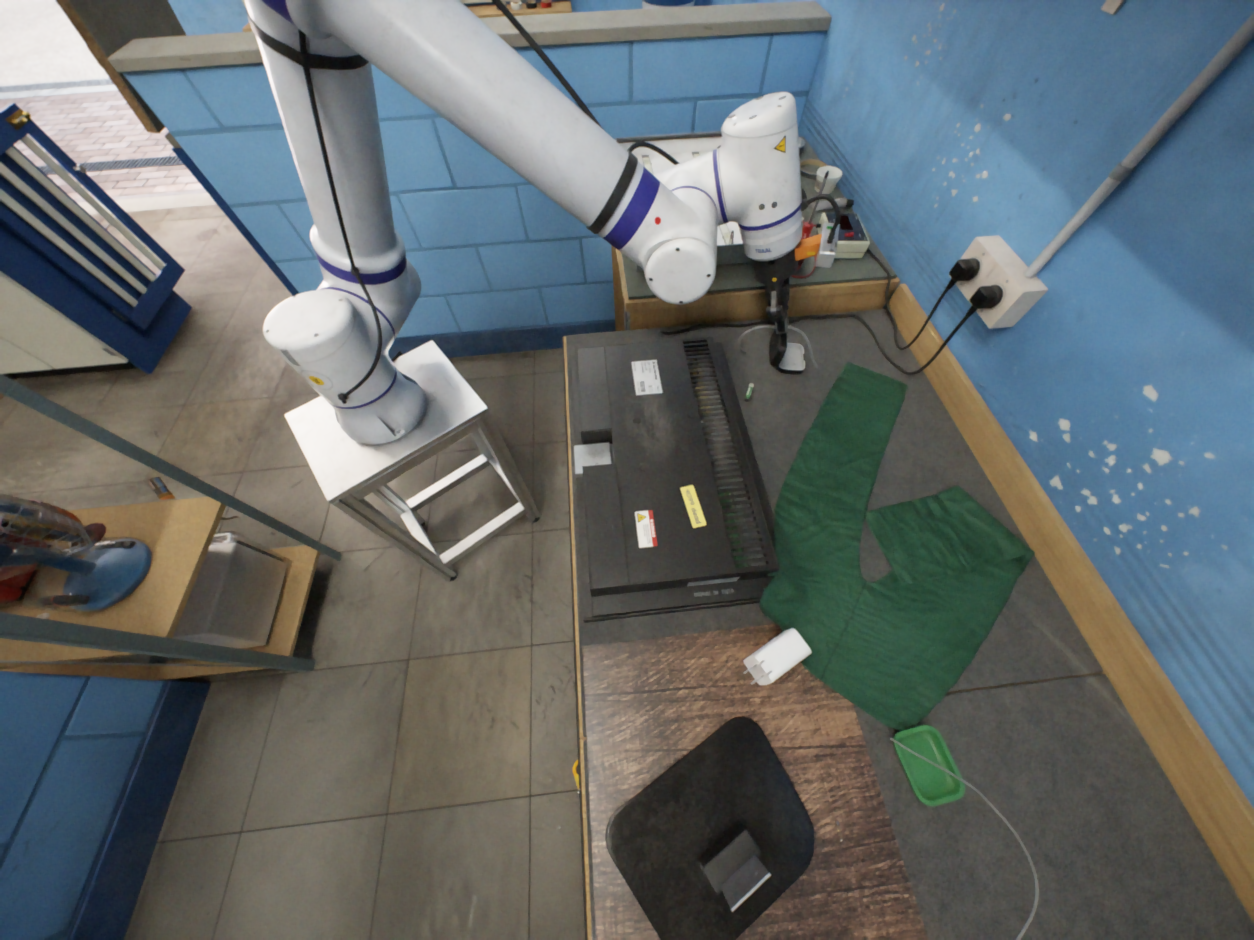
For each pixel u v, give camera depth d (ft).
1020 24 2.145
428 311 5.879
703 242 1.789
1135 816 1.704
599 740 1.856
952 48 2.546
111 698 3.524
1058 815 1.710
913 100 2.884
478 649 4.501
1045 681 1.960
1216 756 1.644
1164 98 1.644
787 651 1.813
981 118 2.409
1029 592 2.154
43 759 3.078
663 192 1.736
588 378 2.621
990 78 2.332
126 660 3.897
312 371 2.552
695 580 2.035
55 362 6.103
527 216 4.909
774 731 1.865
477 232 5.006
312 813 3.824
